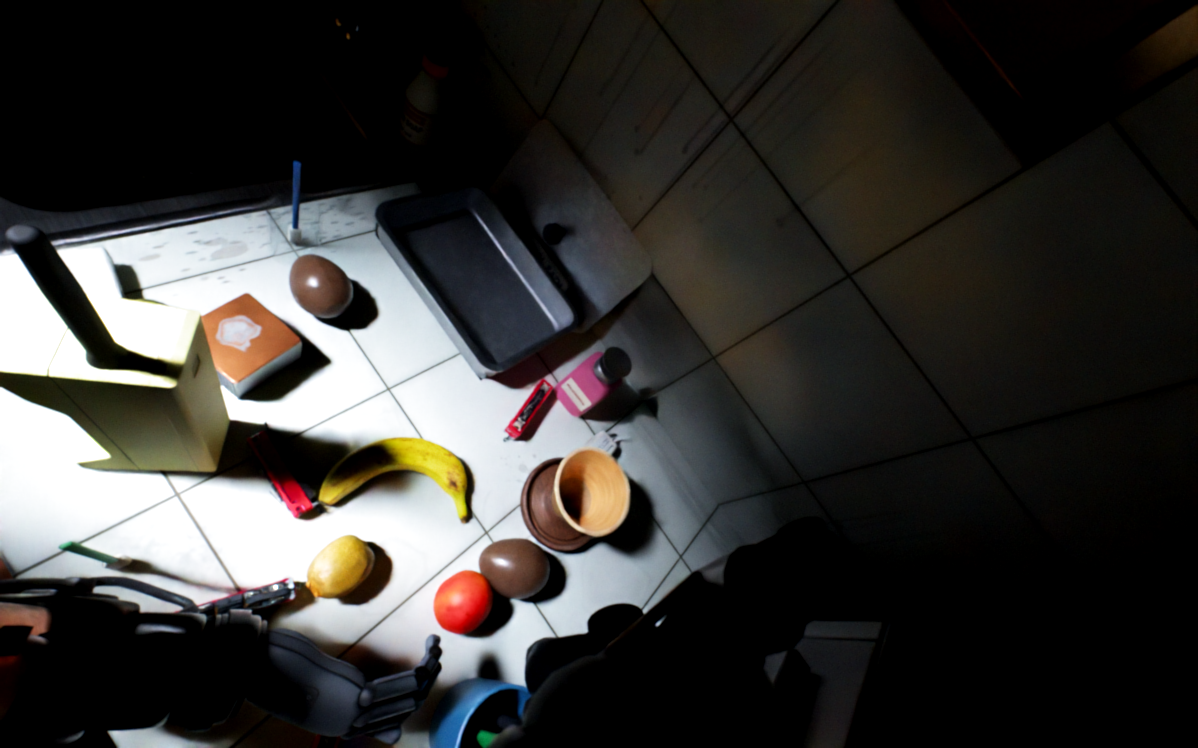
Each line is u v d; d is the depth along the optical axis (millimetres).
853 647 382
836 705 347
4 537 352
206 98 775
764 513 681
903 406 493
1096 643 468
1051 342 394
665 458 716
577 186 643
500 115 689
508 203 708
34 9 653
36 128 634
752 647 62
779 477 636
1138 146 321
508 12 605
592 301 687
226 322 448
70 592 267
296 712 312
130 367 264
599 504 556
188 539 404
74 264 420
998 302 406
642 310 669
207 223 518
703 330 616
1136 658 451
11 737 229
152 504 401
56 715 244
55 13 669
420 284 587
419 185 690
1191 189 314
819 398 550
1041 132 370
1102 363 379
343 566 416
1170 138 311
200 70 790
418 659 452
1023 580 488
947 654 583
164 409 298
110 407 288
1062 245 366
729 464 685
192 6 760
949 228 406
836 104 421
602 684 53
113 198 646
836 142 433
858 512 580
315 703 313
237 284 508
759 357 579
